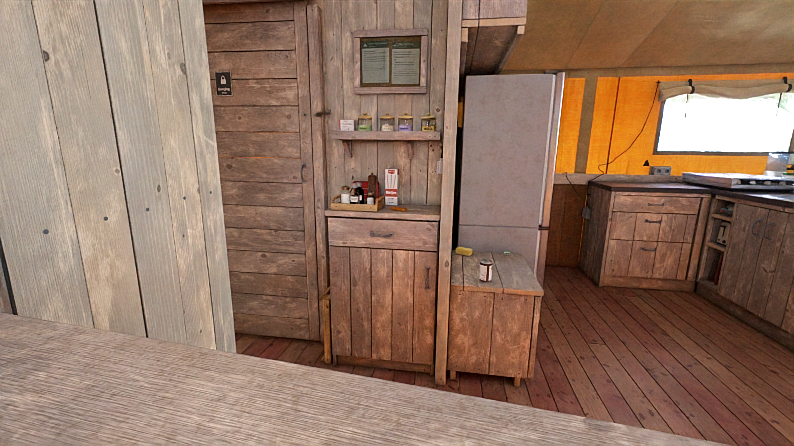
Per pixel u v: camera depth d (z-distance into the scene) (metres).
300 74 1.892
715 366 2.046
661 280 3.117
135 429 0.199
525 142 2.181
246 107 1.981
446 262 1.705
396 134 1.753
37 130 0.523
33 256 0.525
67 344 0.282
